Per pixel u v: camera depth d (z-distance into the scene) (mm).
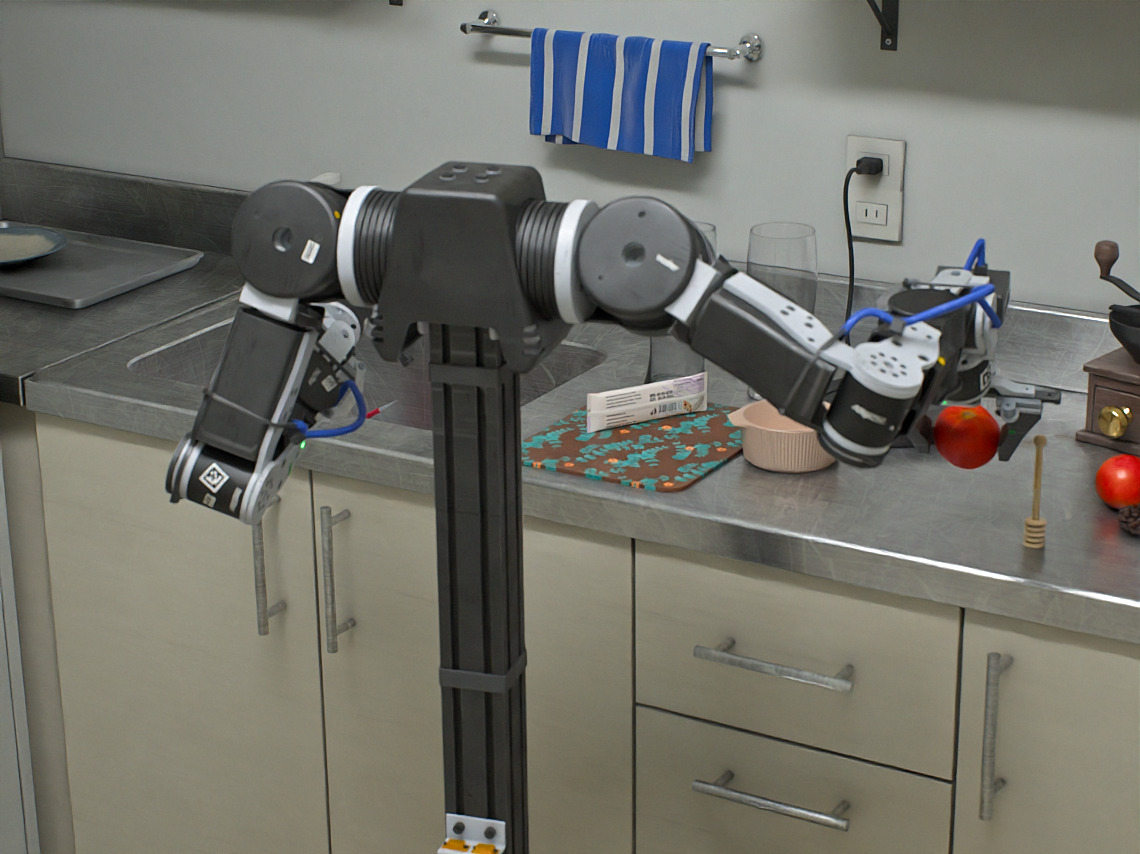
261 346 2009
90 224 3312
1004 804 2222
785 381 1870
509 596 2073
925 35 2609
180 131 3200
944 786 2250
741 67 2737
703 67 2718
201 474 2030
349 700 2614
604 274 1904
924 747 2248
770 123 2739
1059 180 2579
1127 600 2085
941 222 2665
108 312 2955
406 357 2336
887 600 2221
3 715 2810
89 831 2902
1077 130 2551
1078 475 2381
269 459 2043
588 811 2485
